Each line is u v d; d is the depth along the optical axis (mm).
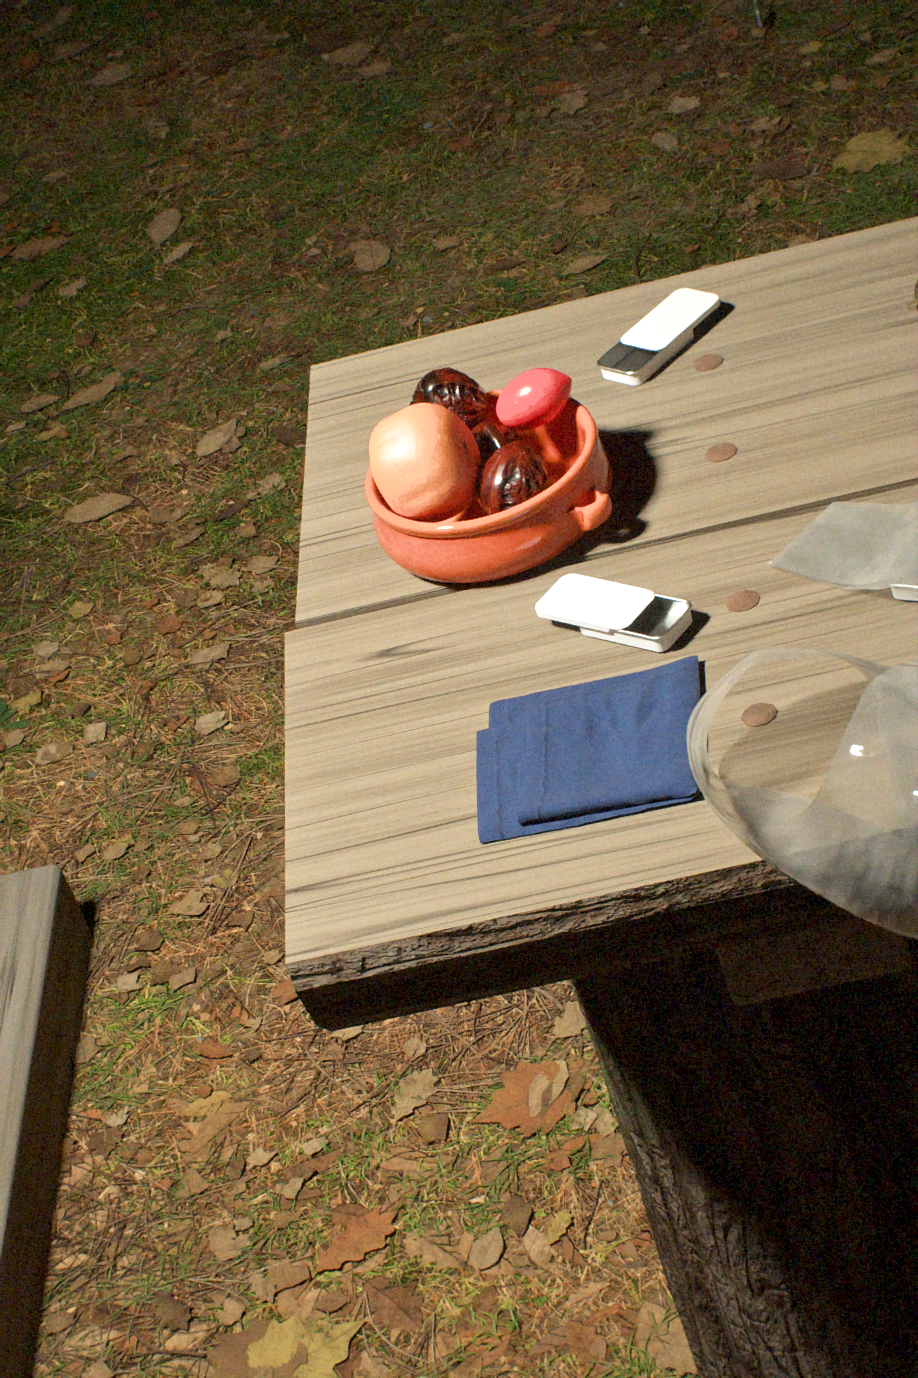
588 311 1844
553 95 3842
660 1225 1887
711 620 1570
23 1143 2487
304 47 4165
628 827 1461
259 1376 2318
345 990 1463
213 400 3489
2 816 2975
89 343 3676
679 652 1557
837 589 1561
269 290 3652
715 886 1423
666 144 3662
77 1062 2660
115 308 3727
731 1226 1776
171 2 4418
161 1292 2417
